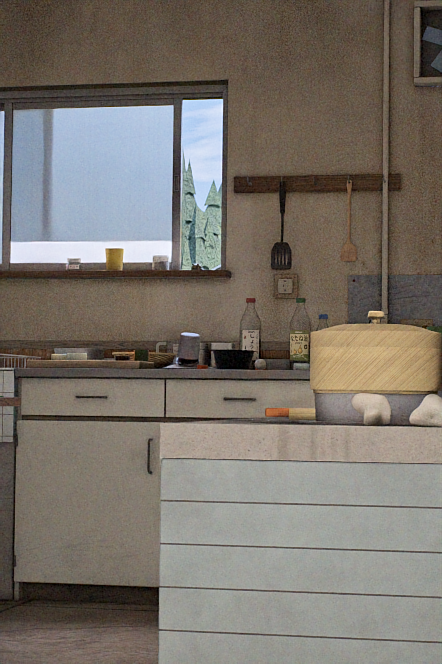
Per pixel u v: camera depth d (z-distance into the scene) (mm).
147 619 5041
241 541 2747
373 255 5818
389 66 5836
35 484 5444
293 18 5920
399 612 2684
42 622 4943
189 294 5958
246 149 5936
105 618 5052
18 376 5460
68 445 5425
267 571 2735
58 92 6130
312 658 2712
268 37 5937
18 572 5443
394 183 5797
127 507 5372
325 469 2722
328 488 2719
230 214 5938
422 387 2932
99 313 6029
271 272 5895
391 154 5819
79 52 6092
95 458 5403
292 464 2734
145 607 5324
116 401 5396
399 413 2920
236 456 2756
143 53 6038
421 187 5791
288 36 5921
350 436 2715
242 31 5960
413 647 2677
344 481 2714
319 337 2979
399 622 2684
